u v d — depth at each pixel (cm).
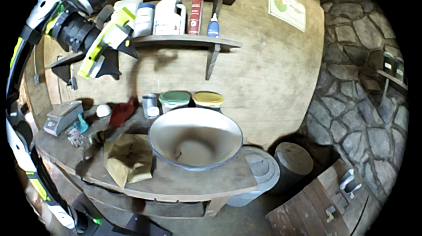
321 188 31.5
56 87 43.6
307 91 85.9
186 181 29.7
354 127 39.8
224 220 70.3
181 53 60.5
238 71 70.0
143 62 58.9
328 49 60.0
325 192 27.3
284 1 46.4
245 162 38.2
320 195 30.0
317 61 72.0
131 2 29.8
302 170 66.4
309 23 54.3
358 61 29.8
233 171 34.5
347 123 47.5
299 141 105.9
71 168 17.8
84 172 20.0
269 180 62.2
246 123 90.6
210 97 59.9
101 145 33.7
